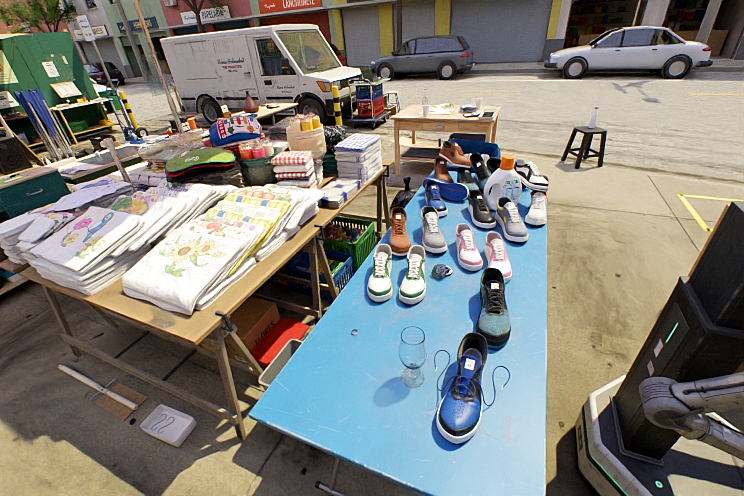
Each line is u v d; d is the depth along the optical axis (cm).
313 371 100.8
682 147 466.4
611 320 205.7
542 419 84.0
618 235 285.7
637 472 113.2
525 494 70.6
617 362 180.1
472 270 135.8
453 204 190.5
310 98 654.5
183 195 177.5
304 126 209.0
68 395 183.4
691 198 334.9
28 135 700.5
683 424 82.7
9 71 655.8
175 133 365.7
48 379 193.4
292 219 171.9
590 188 368.9
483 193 197.2
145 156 338.4
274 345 188.3
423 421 85.7
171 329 122.3
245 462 148.8
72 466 150.6
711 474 110.7
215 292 134.1
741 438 83.8
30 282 281.0
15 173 266.5
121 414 171.2
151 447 156.6
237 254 143.2
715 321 84.1
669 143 484.1
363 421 86.7
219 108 757.4
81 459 153.2
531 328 109.6
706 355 87.9
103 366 199.6
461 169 213.5
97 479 145.5
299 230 180.1
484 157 242.1
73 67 751.8
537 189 168.3
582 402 162.5
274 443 155.4
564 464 139.9
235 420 148.6
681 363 93.0
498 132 585.2
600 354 185.2
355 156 221.8
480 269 138.1
